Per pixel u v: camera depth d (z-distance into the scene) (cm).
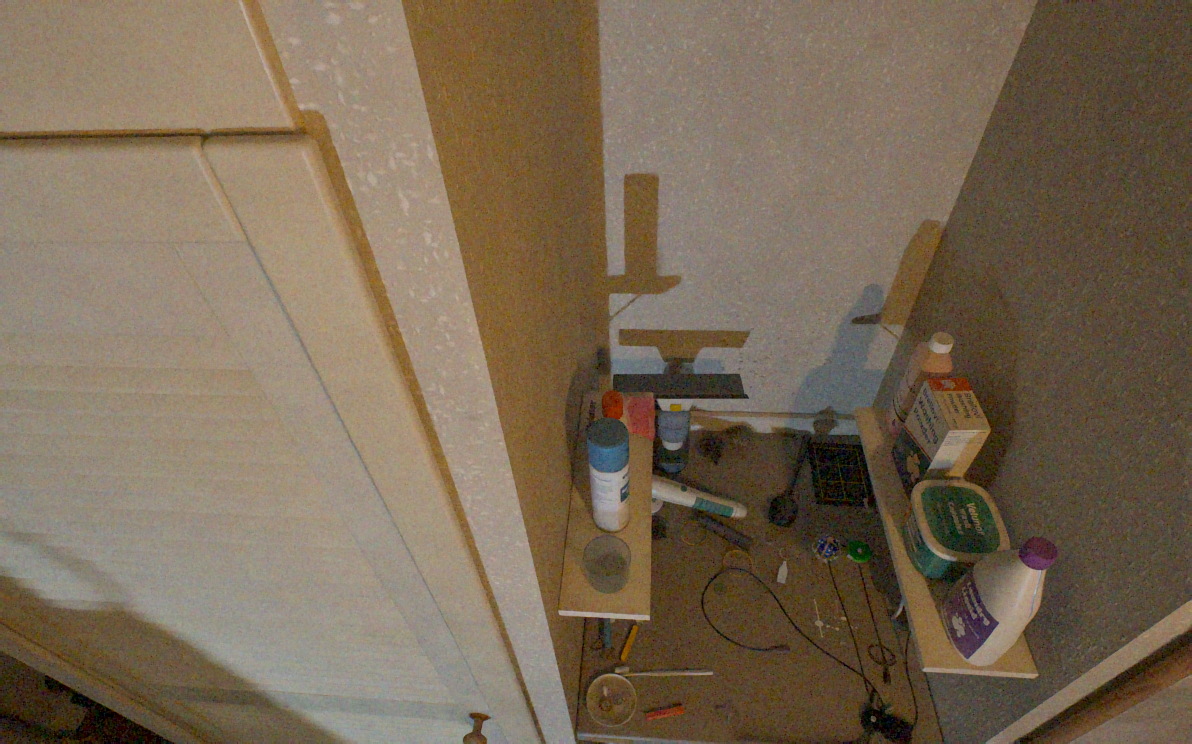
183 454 59.3
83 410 55.4
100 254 42.0
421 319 44.9
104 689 113.6
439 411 52.2
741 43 99.3
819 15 95.6
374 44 31.7
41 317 46.9
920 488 99.0
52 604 90.3
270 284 42.7
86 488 65.3
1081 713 84.4
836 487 151.4
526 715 102.6
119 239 38.7
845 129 107.6
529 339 64.6
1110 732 93.2
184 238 38.2
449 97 37.5
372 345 43.5
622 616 90.0
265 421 55.9
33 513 70.8
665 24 98.2
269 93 32.7
